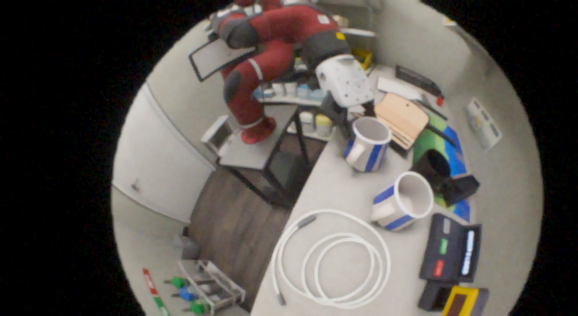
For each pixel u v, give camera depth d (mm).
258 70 263
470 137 337
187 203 1082
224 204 1228
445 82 484
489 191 221
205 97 746
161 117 336
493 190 200
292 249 254
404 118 379
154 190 533
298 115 721
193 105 659
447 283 170
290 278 233
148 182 428
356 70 175
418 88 544
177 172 833
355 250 253
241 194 1266
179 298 313
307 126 1300
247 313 756
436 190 274
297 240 260
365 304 211
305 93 911
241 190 1282
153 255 338
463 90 303
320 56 148
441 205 279
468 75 192
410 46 395
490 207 207
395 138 319
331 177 307
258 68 258
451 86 420
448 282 187
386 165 319
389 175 309
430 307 154
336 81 168
